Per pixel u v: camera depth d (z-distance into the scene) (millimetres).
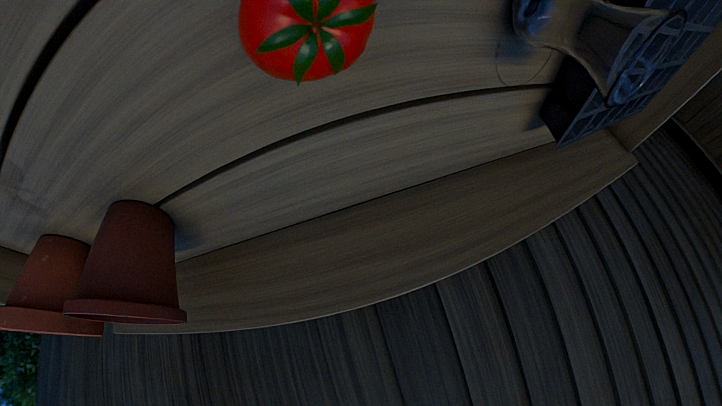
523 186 229
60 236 113
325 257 237
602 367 149
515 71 125
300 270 235
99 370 269
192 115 102
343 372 260
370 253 231
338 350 278
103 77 53
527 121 191
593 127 152
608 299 197
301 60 63
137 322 139
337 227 251
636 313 156
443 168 241
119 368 281
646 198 238
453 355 249
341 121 154
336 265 231
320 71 73
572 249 259
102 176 98
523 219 210
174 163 125
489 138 207
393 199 255
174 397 252
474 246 211
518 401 181
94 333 117
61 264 104
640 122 158
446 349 255
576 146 236
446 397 216
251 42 55
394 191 259
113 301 80
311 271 232
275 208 222
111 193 115
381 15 83
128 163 104
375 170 211
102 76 52
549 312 234
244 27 51
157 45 58
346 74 114
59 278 97
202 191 162
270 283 233
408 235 232
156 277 125
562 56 107
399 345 267
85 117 61
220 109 107
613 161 205
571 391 155
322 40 60
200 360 286
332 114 139
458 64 118
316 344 293
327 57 65
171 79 77
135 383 256
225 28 68
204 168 142
